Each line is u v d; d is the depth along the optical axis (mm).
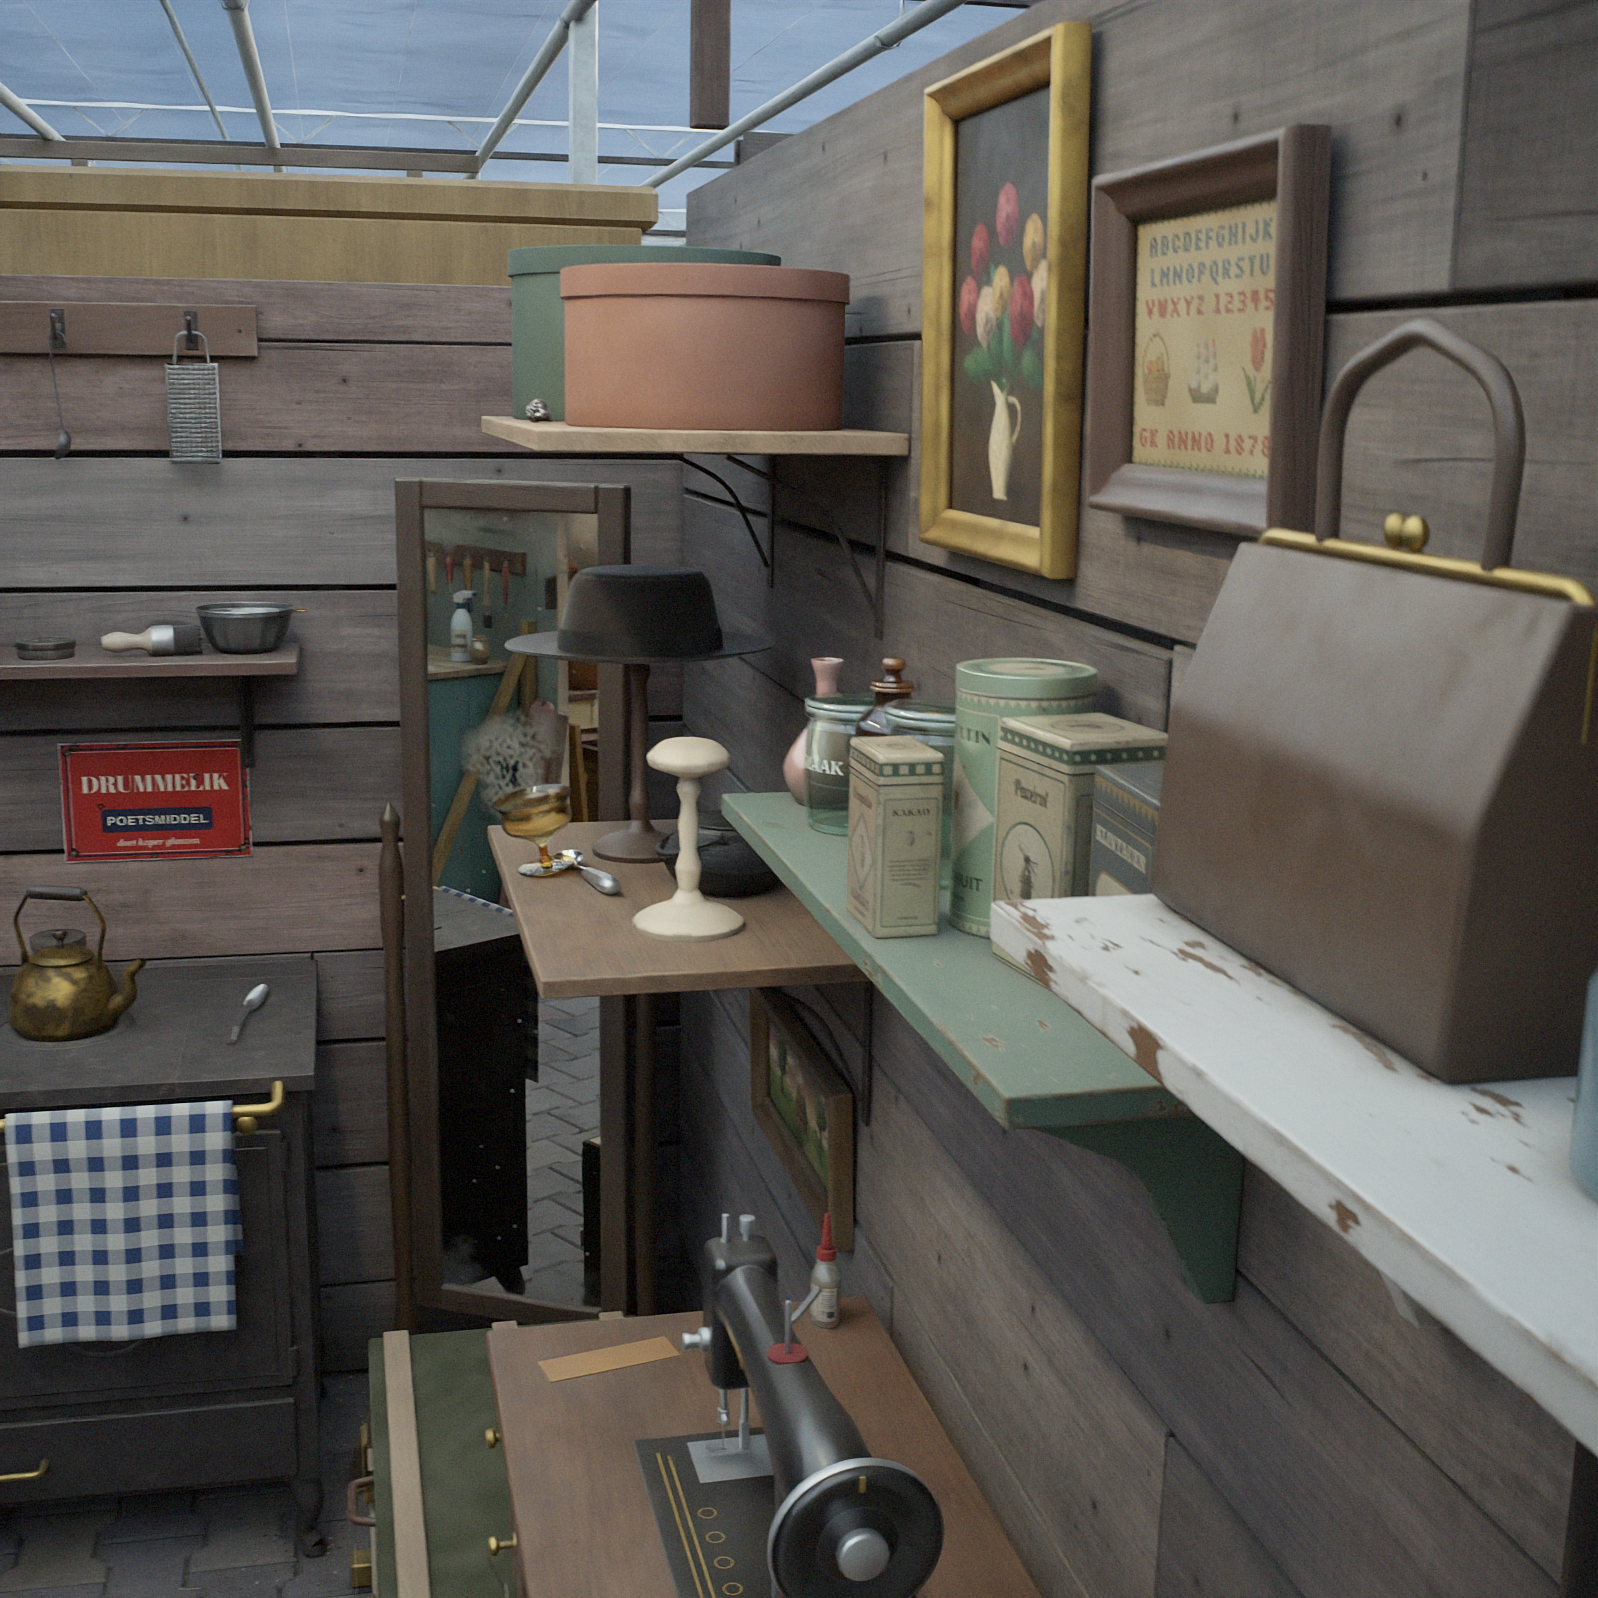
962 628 1789
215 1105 2605
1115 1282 1477
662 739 3306
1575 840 729
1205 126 1260
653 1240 3042
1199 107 1268
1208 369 1246
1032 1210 1656
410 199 3139
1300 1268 1183
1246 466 1203
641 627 2359
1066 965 899
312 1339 2804
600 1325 2025
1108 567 1446
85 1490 2755
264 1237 2734
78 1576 2818
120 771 3096
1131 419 1370
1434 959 739
